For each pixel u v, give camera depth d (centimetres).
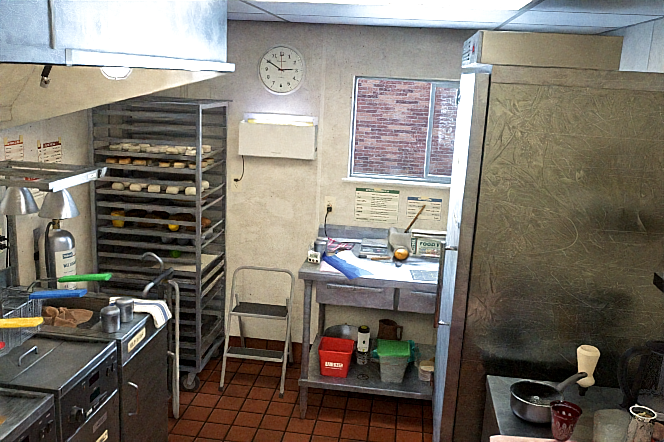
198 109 341.3
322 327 411.2
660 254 218.3
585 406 208.0
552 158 216.1
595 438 189.2
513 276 226.9
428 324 410.2
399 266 353.2
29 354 223.1
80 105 277.8
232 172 405.5
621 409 207.1
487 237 225.1
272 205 406.7
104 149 357.1
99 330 246.2
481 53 212.0
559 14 266.6
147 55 187.6
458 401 240.2
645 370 199.8
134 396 255.5
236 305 399.8
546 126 214.1
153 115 348.0
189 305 381.6
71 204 253.4
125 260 388.4
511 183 219.8
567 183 217.3
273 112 393.5
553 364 232.0
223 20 257.2
